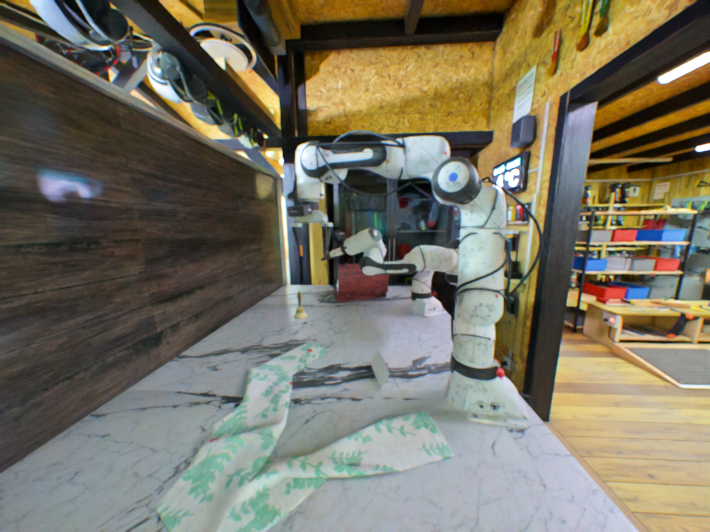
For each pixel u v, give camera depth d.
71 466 0.521
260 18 1.544
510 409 0.629
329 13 1.895
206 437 0.590
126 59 2.258
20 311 0.536
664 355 2.321
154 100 2.790
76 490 0.473
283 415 0.636
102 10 0.918
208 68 1.284
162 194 0.899
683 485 1.242
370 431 0.582
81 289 0.649
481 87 2.153
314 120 2.281
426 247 1.007
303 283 2.503
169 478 0.494
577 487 0.470
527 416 0.635
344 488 0.472
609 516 0.423
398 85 2.188
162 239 0.899
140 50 2.141
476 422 0.628
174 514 0.428
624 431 1.570
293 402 0.706
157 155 0.878
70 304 0.625
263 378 0.804
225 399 0.721
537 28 1.553
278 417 0.632
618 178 4.736
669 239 2.800
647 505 1.155
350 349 1.009
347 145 0.627
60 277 0.605
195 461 0.521
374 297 1.726
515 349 1.765
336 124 2.276
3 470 0.512
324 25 2.032
